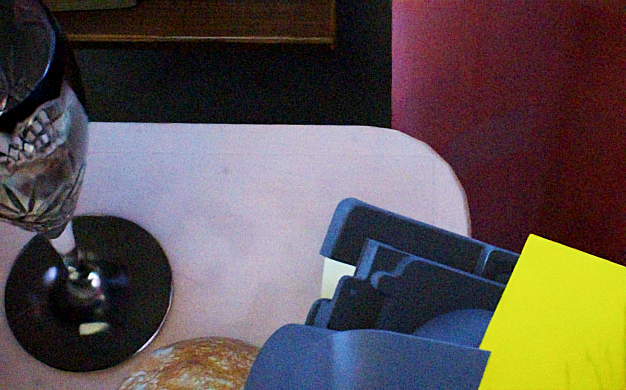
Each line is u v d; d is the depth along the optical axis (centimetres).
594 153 105.2
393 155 74.7
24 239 72.6
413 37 83.8
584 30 92.1
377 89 129.2
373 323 49.1
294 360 38.7
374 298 48.9
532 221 117.2
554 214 115.6
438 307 49.2
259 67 125.9
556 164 108.3
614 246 114.0
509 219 116.4
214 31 94.5
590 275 39.3
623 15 89.5
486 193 110.7
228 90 129.6
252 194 73.7
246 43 94.6
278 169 74.3
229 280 71.9
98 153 74.6
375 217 50.5
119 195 73.6
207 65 125.7
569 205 113.6
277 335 40.1
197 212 73.3
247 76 127.3
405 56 85.0
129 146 74.8
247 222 73.1
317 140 75.0
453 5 84.1
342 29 120.2
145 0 95.4
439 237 51.5
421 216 73.3
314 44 94.6
